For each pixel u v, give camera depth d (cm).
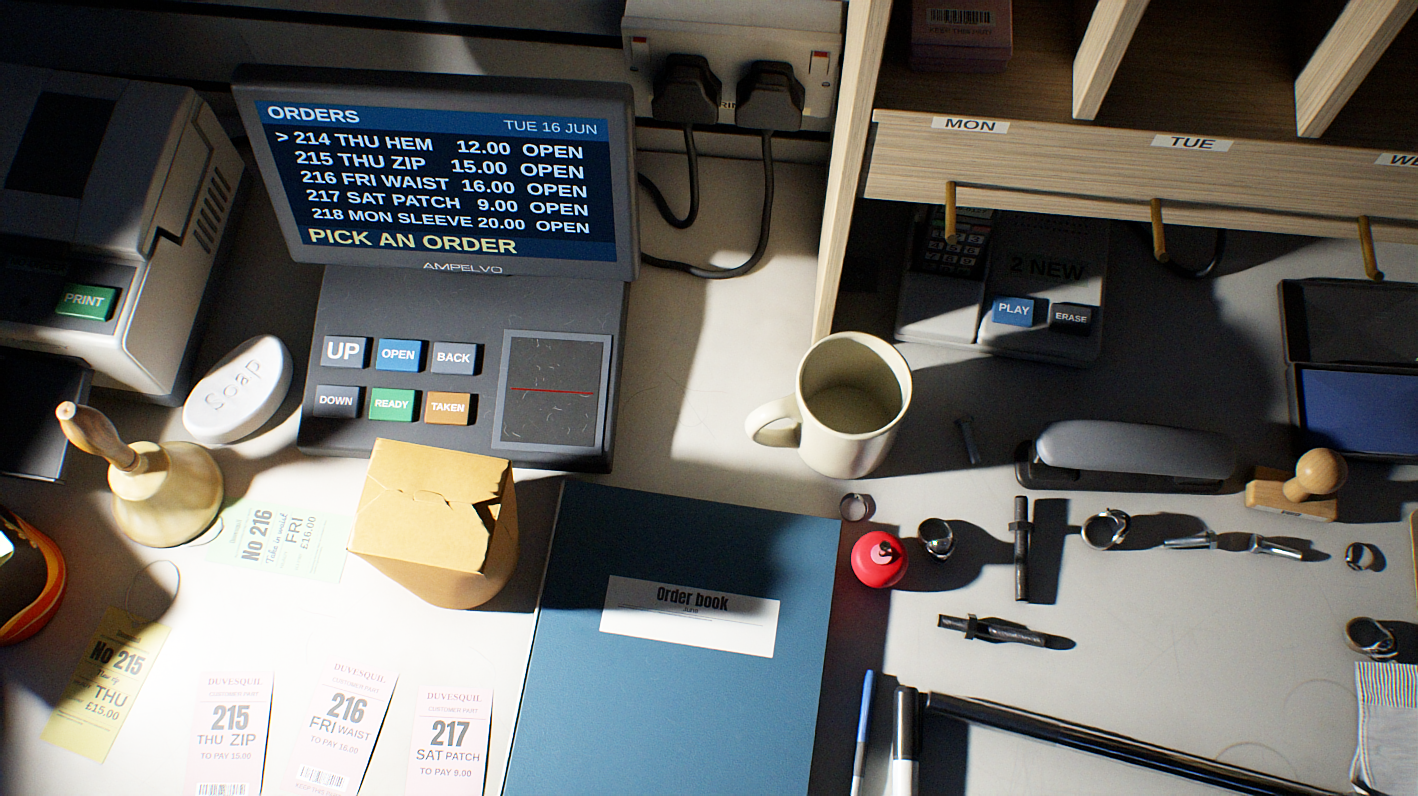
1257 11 73.4
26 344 93.5
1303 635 94.4
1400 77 71.7
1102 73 67.2
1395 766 90.6
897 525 97.8
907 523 97.8
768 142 98.2
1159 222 76.0
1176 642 94.4
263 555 97.6
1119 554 96.8
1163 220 79.1
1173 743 91.9
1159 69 72.1
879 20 64.6
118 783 91.9
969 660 94.1
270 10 98.0
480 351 99.7
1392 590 95.5
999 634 93.7
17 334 91.9
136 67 106.9
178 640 95.5
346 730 92.8
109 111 97.7
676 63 91.3
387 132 87.0
